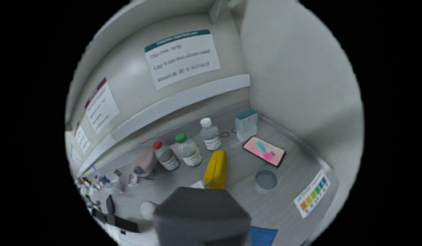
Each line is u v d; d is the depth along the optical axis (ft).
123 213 0.367
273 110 1.127
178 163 0.977
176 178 0.868
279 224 0.276
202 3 0.356
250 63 1.102
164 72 0.905
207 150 1.133
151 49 0.672
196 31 0.743
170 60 0.856
